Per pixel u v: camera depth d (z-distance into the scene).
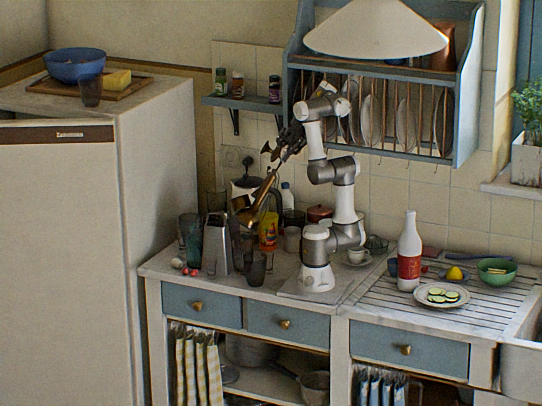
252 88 4.530
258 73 4.496
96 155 4.110
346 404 4.145
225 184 4.732
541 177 4.172
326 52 2.092
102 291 4.302
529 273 4.225
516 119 4.386
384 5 2.116
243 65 4.512
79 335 4.363
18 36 4.693
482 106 4.159
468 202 4.307
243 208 4.134
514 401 4.260
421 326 3.873
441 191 4.338
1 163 4.106
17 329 4.343
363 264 4.267
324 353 4.150
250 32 4.460
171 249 4.447
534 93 4.130
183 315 4.315
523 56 4.293
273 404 4.630
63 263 4.254
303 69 4.295
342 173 4.014
